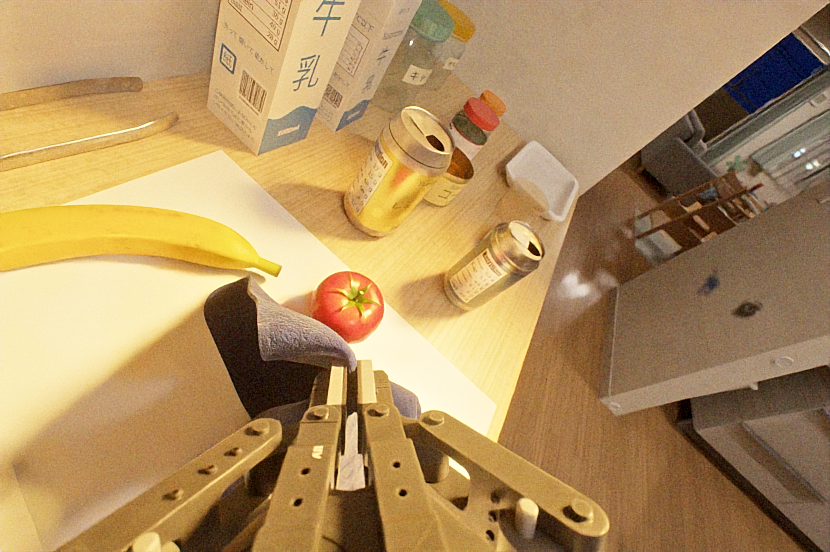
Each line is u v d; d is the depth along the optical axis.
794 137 5.608
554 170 0.712
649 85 0.610
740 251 1.835
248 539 0.080
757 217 1.921
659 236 3.749
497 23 0.665
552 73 0.666
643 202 4.105
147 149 0.299
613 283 2.629
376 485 0.088
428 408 0.306
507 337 0.405
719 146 6.077
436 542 0.072
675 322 1.826
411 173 0.302
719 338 1.550
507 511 0.097
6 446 0.176
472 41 0.699
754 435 1.800
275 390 0.247
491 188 0.567
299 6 0.254
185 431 0.214
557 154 0.735
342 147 0.431
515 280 0.335
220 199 0.308
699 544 1.668
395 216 0.346
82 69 0.286
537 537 0.090
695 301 1.824
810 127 5.475
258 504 0.109
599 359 2.035
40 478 0.176
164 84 0.343
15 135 0.253
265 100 0.314
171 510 0.085
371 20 0.346
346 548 0.079
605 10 0.586
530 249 0.355
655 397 1.678
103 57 0.291
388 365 0.308
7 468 0.171
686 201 4.489
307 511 0.081
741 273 1.722
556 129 0.712
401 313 0.345
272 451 0.111
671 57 0.579
